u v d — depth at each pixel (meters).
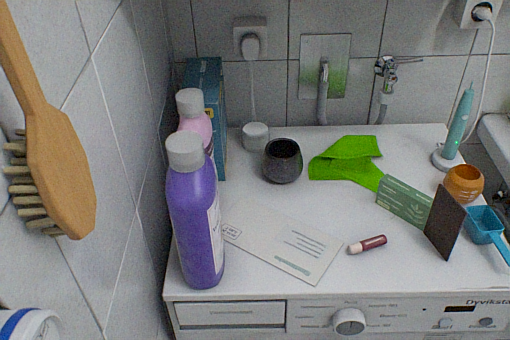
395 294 0.742
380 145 1.017
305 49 0.988
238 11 0.939
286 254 0.795
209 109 0.826
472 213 0.828
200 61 0.934
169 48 0.953
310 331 0.828
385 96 1.010
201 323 0.810
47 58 0.408
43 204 0.338
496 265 0.768
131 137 0.664
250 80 0.968
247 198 0.901
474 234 0.793
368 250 0.799
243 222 0.854
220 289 0.749
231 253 0.804
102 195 0.540
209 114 0.833
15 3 0.356
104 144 0.550
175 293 0.746
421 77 1.040
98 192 0.527
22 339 0.271
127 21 0.657
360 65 1.020
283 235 0.827
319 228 0.841
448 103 1.086
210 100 0.823
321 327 0.818
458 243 0.805
